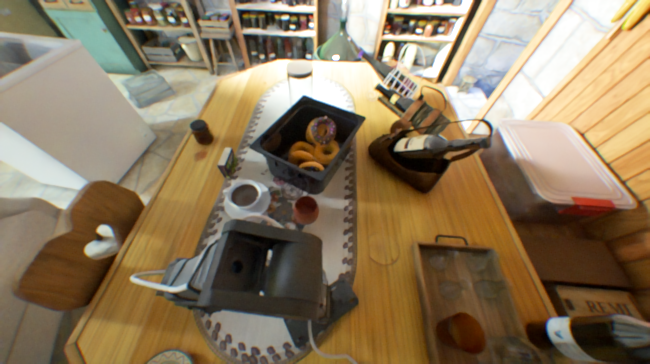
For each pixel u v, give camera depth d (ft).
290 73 2.640
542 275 2.832
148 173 5.789
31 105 3.861
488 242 2.221
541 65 4.437
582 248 3.040
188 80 8.325
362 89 3.749
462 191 2.571
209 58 8.170
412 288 1.971
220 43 8.255
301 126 2.988
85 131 4.708
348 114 2.621
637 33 2.993
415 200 2.496
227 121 3.249
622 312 2.604
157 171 5.828
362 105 3.495
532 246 3.050
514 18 6.425
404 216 2.379
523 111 4.761
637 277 2.799
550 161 3.124
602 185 2.892
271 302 0.701
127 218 2.335
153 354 1.691
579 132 3.580
